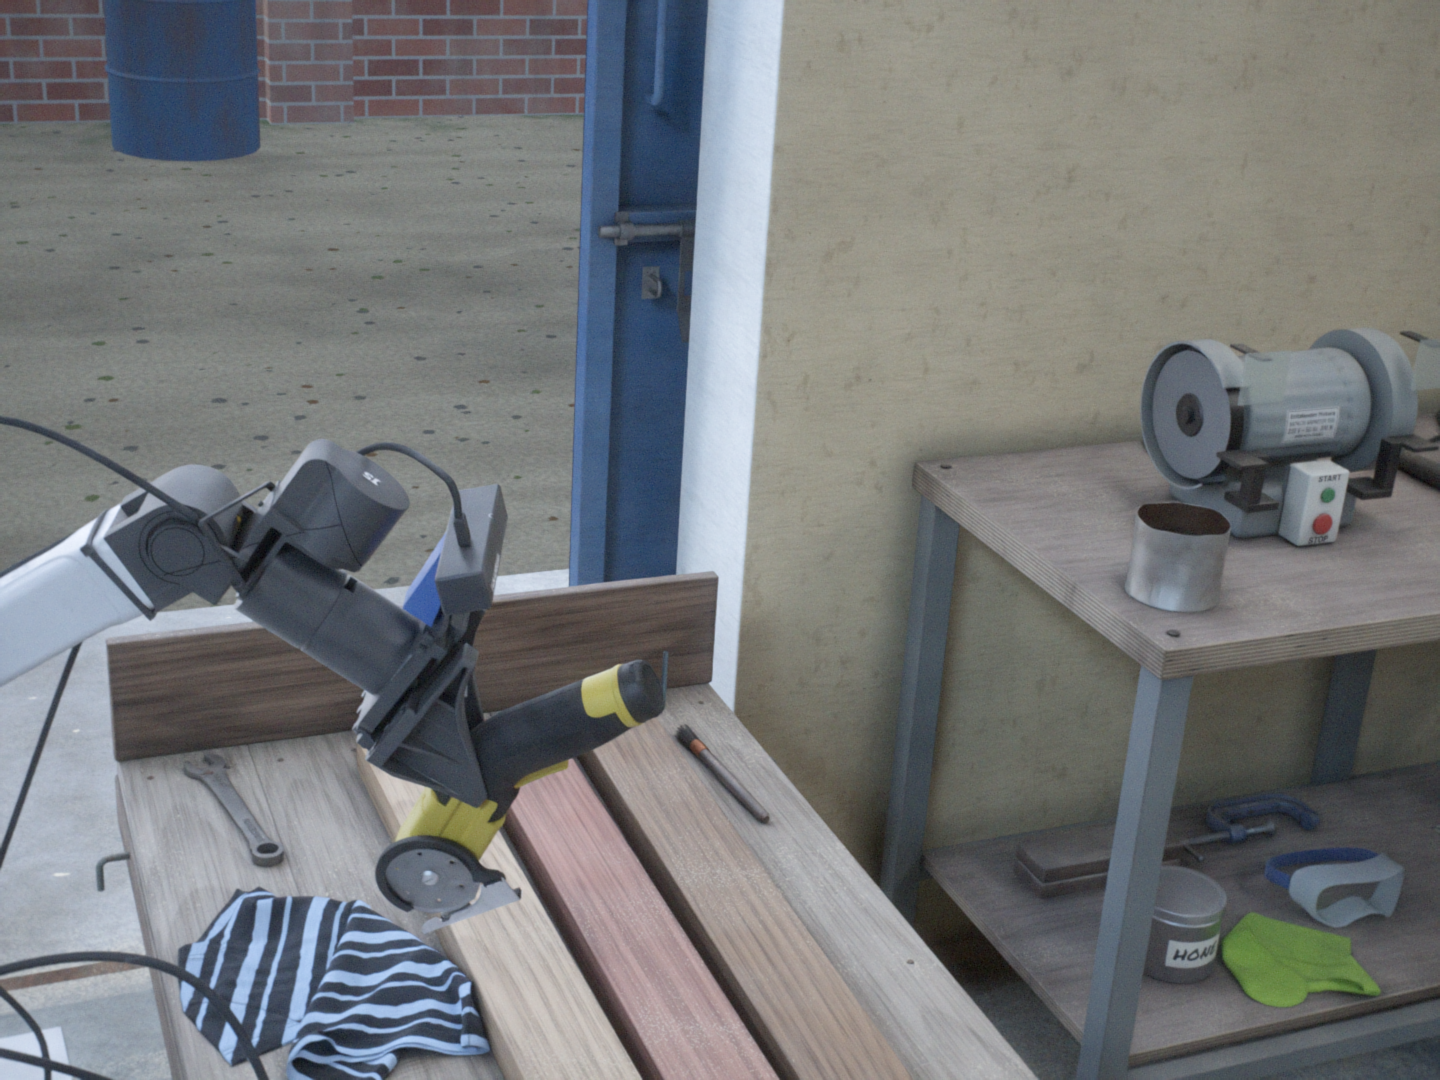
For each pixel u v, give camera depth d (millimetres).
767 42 2226
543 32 8447
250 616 1195
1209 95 2435
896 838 2618
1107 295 2491
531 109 8556
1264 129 2485
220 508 1160
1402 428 2269
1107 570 2156
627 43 2460
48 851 2916
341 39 8029
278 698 2081
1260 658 2026
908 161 2311
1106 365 2532
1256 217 2532
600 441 2614
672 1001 1643
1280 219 2548
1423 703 2997
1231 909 2551
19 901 2792
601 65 2418
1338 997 2382
